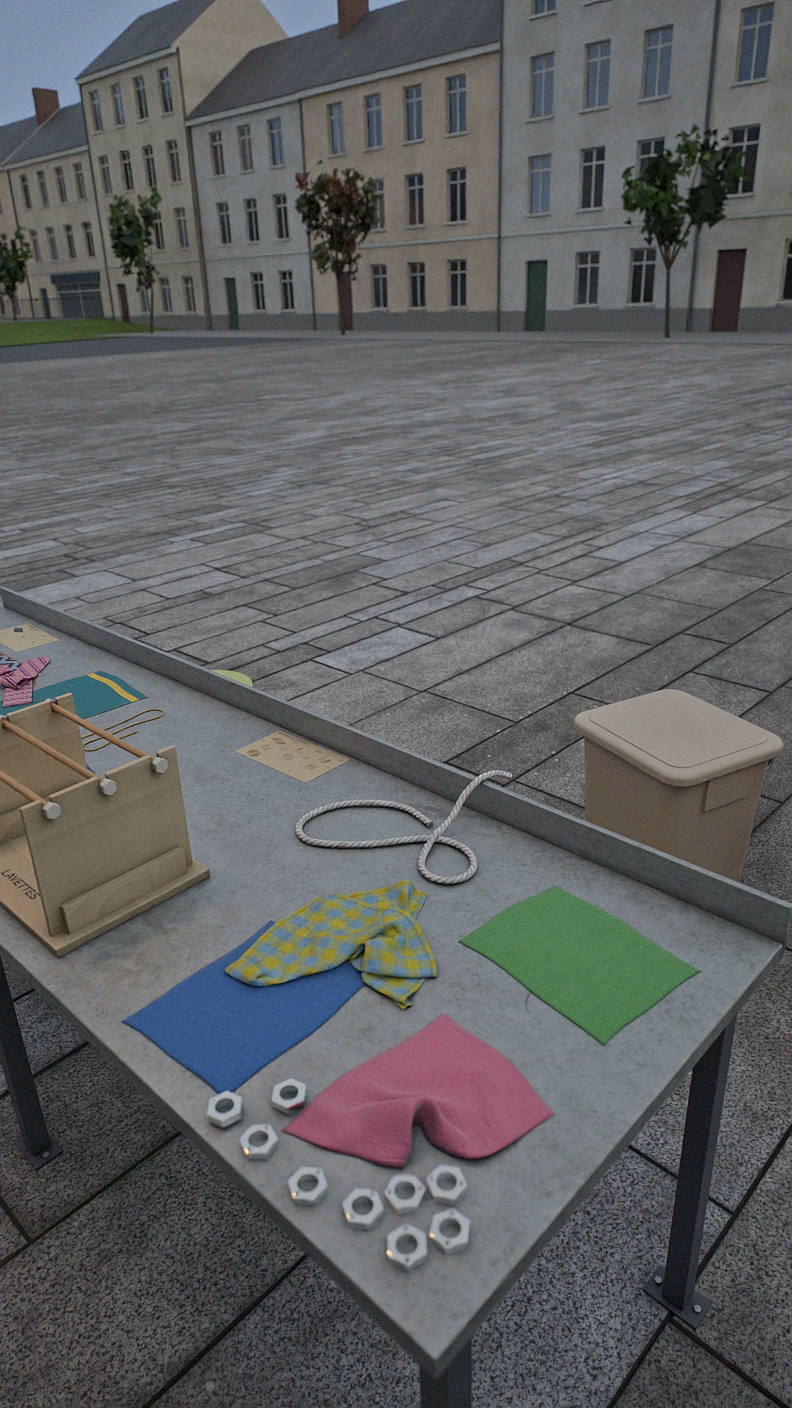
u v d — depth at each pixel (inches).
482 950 49.61
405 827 61.36
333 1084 41.50
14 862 57.88
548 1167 37.32
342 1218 35.53
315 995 46.83
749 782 92.44
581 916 52.04
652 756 90.65
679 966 47.97
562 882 55.15
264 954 49.59
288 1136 39.08
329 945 49.18
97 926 51.68
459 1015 45.29
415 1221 35.33
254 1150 38.02
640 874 54.81
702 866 95.30
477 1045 43.38
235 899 54.59
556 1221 35.52
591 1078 41.44
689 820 90.88
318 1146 38.57
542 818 58.93
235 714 78.84
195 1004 46.51
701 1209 57.97
